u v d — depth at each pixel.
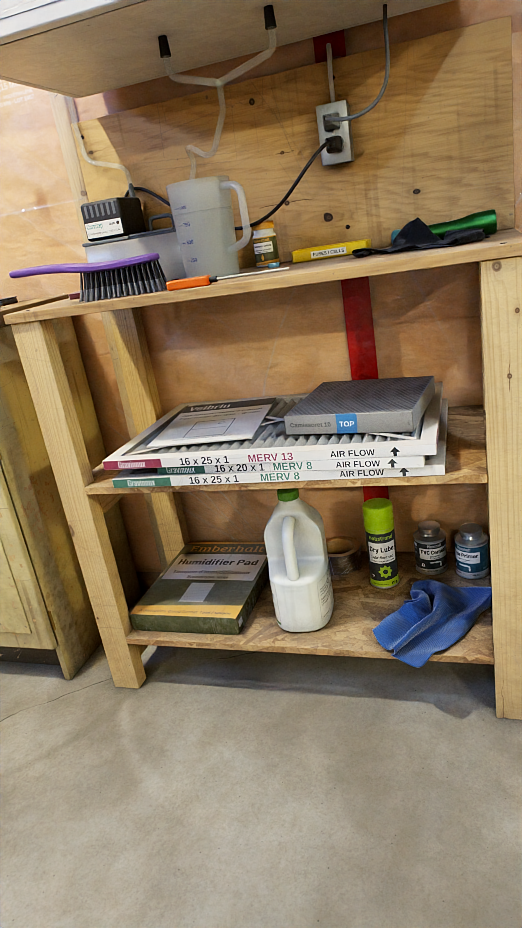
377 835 1.025
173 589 1.486
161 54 1.041
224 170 1.352
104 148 1.406
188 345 1.547
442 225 1.171
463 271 1.304
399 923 0.894
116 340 1.534
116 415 1.688
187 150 1.358
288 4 0.985
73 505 1.313
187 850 1.053
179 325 1.530
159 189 1.406
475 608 1.282
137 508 1.781
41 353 1.197
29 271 1.166
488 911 0.891
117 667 1.454
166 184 1.397
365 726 1.247
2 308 1.408
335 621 1.345
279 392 1.517
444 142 1.219
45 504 1.464
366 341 1.416
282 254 1.383
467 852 0.975
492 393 0.992
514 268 0.918
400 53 1.185
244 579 1.478
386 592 1.417
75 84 1.234
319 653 1.273
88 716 1.400
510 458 1.022
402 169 1.256
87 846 1.090
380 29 1.190
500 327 0.953
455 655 1.187
